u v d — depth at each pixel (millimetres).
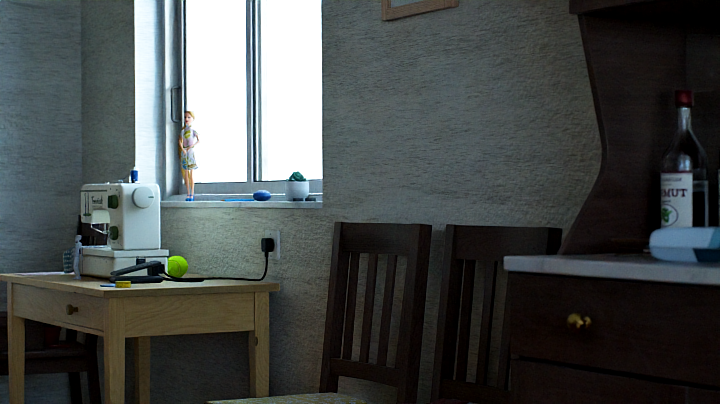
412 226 3493
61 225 5722
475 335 3398
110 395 3980
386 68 3735
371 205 3807
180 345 4916
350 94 3897
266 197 4419
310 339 4107
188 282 4267
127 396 5350
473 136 3398
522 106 3231
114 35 5433
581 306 2391
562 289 2434
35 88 5670
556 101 3125
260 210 4376
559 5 3113
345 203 3926
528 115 3212
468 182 3417
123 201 4362
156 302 4048
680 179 2566
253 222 4419
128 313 4008
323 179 4032
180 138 4926
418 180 3607
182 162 4923
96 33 5602
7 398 5621
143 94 5270
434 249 3547
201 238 4756
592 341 2367
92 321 4104
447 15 3488
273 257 4283
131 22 5282
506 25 3280
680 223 2566
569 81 3086
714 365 2125
